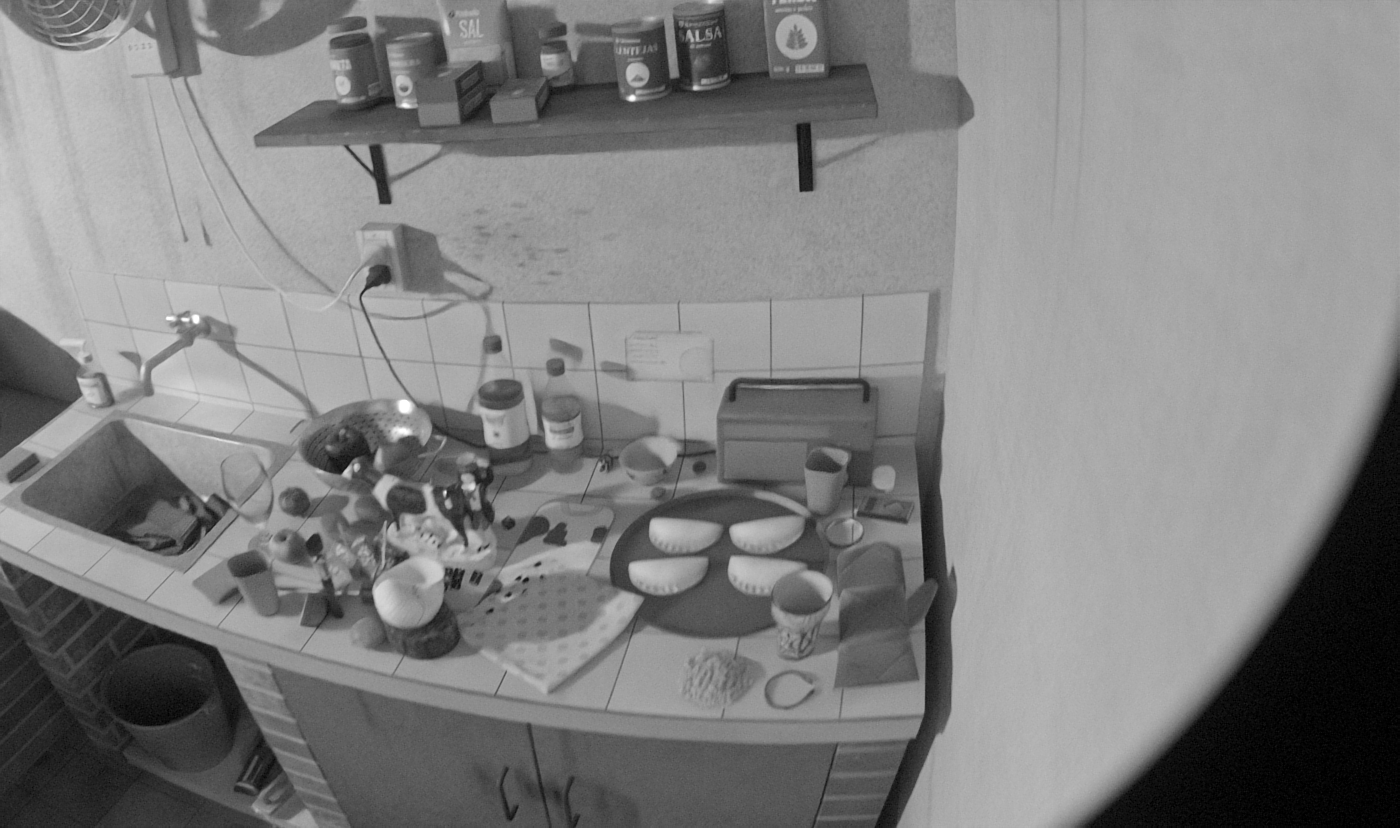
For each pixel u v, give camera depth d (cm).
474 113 128.7
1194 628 23.9
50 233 190.2
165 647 169.5
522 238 145.2
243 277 169.8
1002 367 80.6
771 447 124.2
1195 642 23.3
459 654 103.0
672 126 111.3
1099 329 48.9
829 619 94.4
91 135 177.1
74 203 184.2
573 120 117.2
